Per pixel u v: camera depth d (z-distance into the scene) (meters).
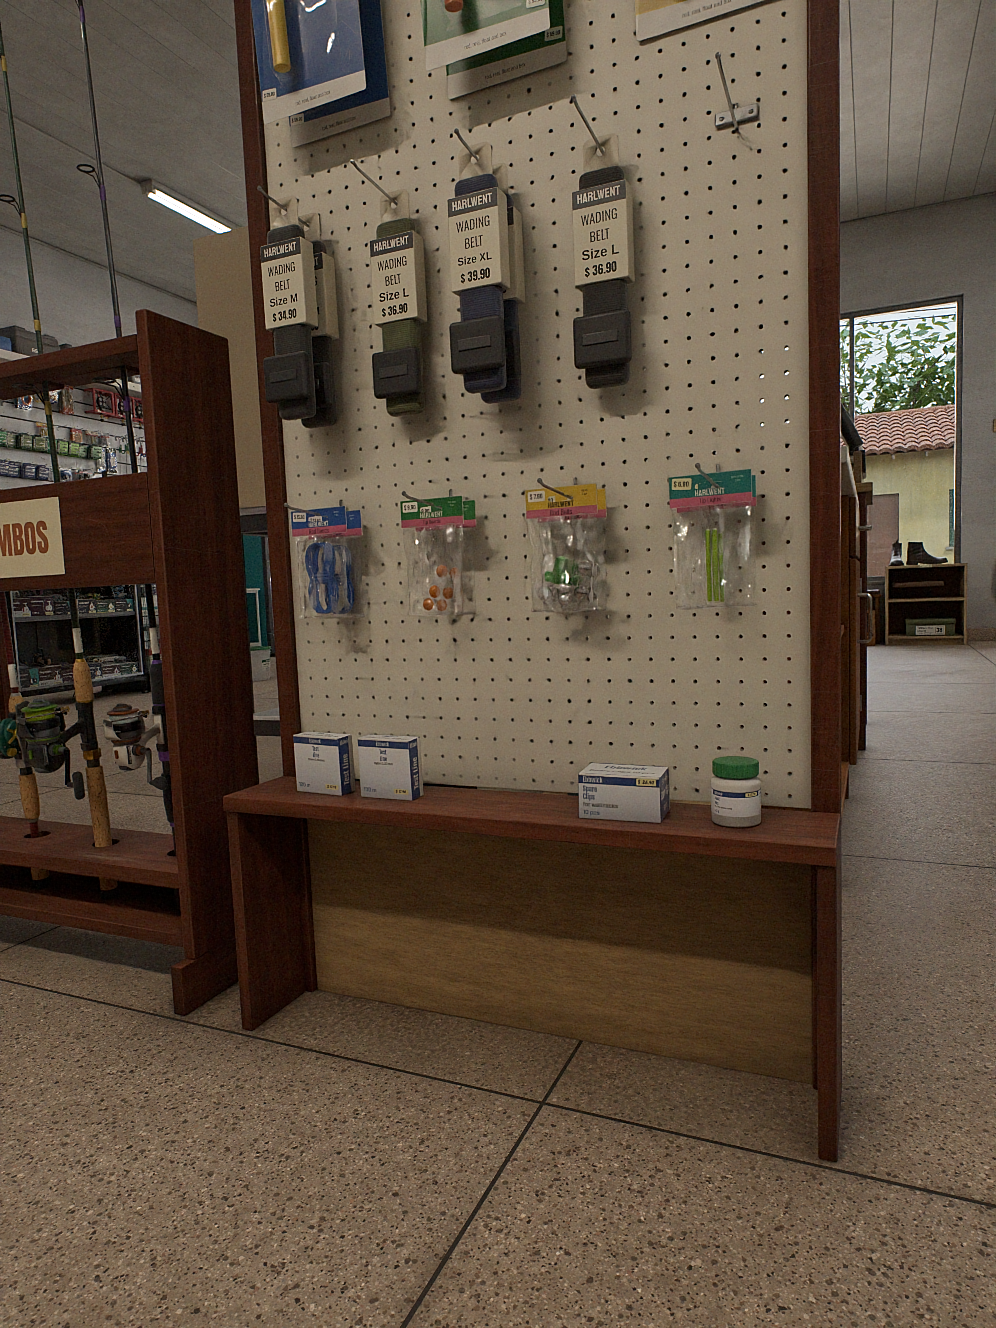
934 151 5.728
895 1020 1.089
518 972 1.097
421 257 1.025
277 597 1.182
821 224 0.857
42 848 1.350
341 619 1.154
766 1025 0.972
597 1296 0.685
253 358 2.304
